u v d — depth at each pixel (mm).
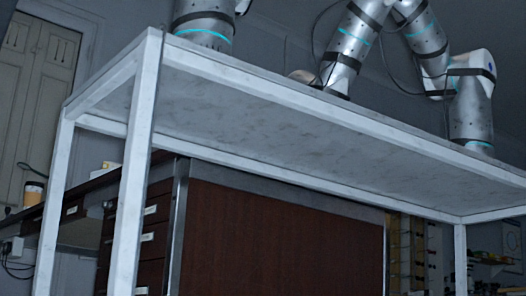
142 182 857
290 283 1658
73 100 1179
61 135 1193
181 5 1206
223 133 1311
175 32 1194
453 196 1692
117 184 1791
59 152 1183
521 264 7348
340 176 1565
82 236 2371
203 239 1514
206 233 1524
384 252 1922
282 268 1652
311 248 1734
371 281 1861
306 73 1737
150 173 1635
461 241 1890
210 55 980
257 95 1047
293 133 1287
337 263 1786
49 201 1148
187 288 1455
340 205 1839
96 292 1737
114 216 1679
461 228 1904
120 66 990
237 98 1129
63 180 1175
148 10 4669
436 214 1845
